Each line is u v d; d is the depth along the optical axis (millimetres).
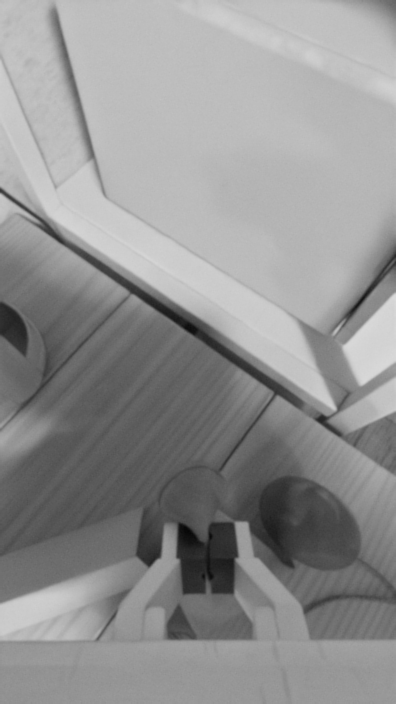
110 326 347
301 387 335
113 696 84
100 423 314
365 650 90
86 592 222
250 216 268
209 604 160
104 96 269
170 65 215
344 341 310
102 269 606
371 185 194
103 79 257
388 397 257
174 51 207
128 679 87
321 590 269
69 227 401
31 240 383
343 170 197
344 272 252
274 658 89
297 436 309
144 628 104
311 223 238
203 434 310
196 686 85
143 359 335
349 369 340
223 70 197
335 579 271
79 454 305
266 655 90
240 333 354
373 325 355
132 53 225
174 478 143
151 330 345
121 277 670
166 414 317
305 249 258
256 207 257
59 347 340
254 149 222
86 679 87
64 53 346
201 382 326
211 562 127
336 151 192
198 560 126
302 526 225
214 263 345
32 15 306
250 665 88
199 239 331
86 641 96
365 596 265
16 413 322
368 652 90
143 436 310
